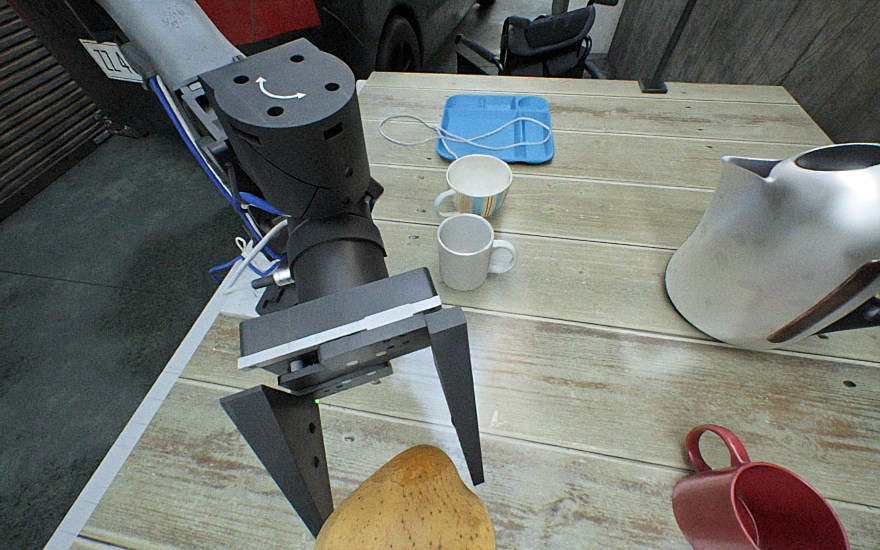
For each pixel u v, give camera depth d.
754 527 0.342
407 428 0.415
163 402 0.448
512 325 0.493
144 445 0.417
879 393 0.416
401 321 0.158
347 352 0.153
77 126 2.148
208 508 0.375
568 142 0.759
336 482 0.384
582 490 0.370
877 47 0.764
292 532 0.359
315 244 0.189
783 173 0.349
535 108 0.848
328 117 0.141
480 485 0.376
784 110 0.798
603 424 0.408
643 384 0.434
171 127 1.632
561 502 0.364
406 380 0.451
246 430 0.153
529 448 0.396
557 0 2.672
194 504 0.378
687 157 0.708
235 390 0.453
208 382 0.461
